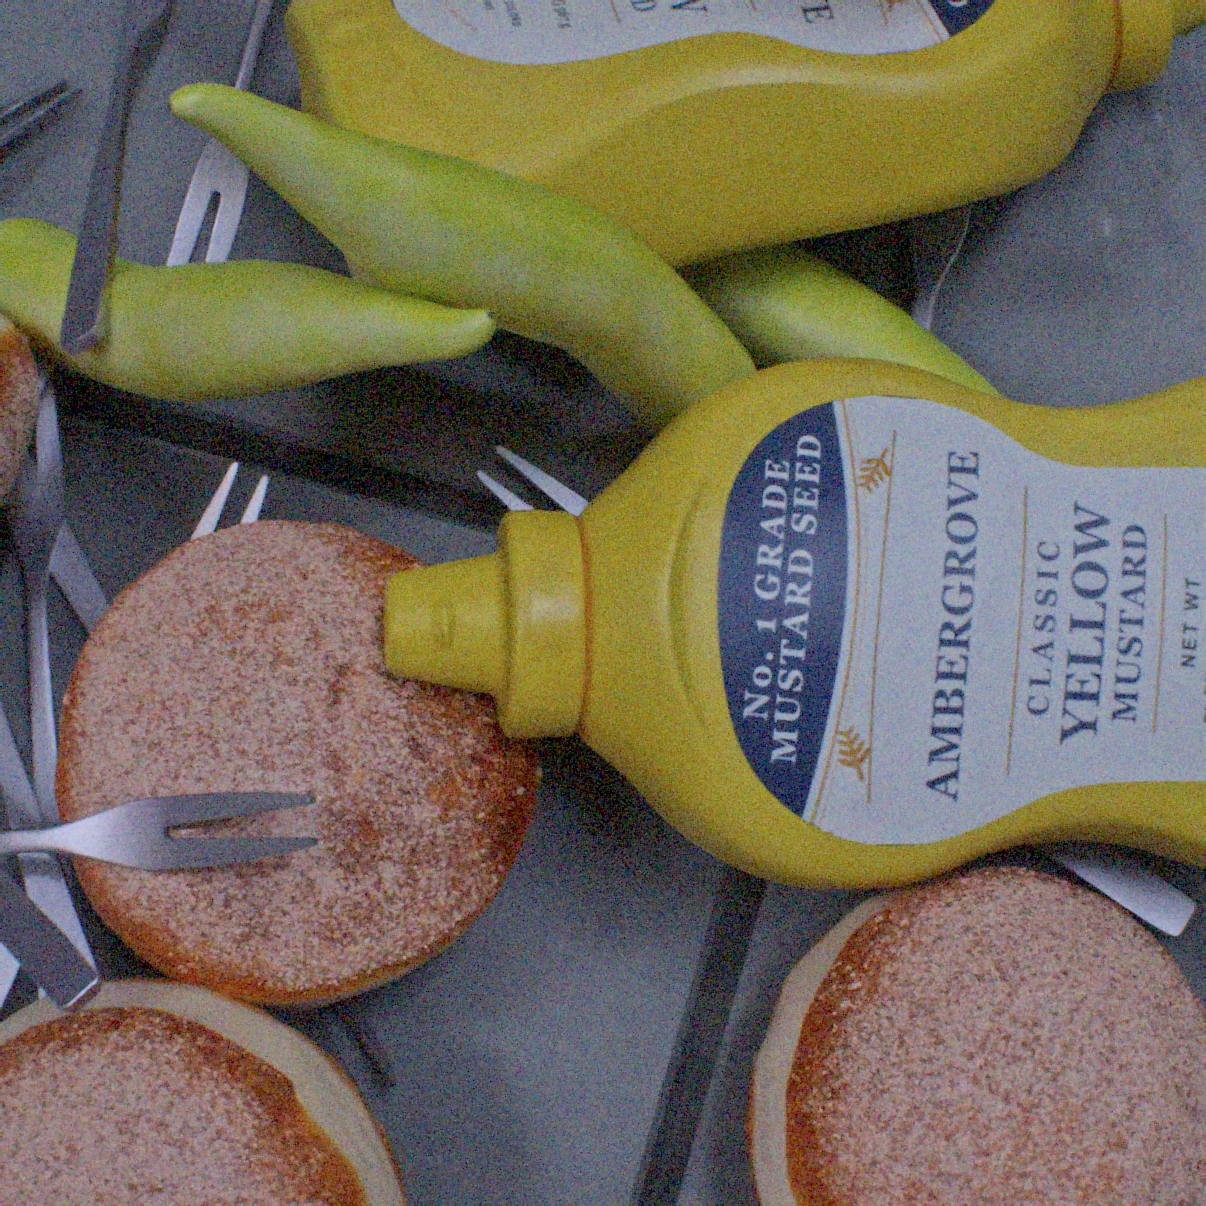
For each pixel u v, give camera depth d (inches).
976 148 17.80
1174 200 20.81
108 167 18.45
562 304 15.86
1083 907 16.84
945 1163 15.61
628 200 17.46
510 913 18.71
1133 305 20.47
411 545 19.68
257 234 20.58
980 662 16.36
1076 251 20.63
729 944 18.73
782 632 16.19
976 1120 15.69
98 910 16.77
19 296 18.28
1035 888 16.85
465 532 19.72
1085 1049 16.02
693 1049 18.46
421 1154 18.11
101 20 21.27
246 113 13.93
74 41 21.20
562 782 19.06
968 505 16.52
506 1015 18.46
